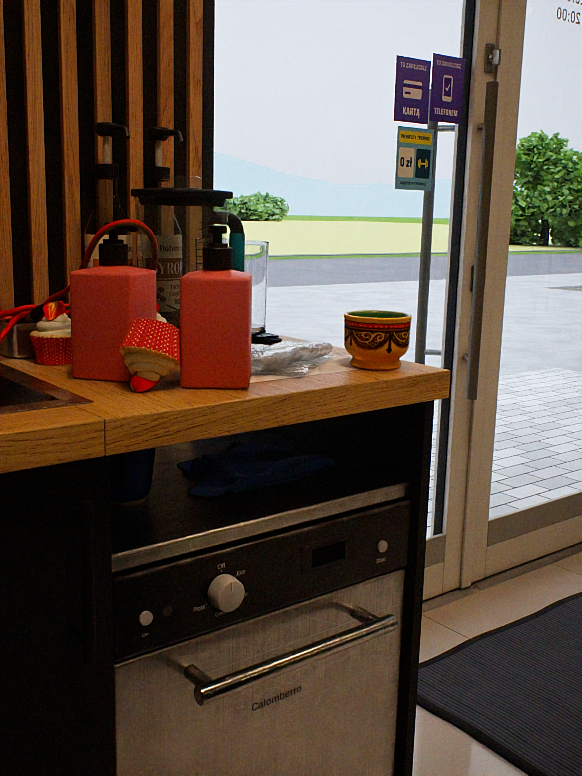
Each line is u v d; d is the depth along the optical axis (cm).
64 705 89.6
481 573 258.0
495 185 230.2
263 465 120.1
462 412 239.6
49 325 109.9
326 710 116.5
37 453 80.3
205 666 102.1
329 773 119.1
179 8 141.7
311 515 108.9
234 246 134.0
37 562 84.9
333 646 106.4
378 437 124.2
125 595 93.0
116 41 136.0
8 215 129.0
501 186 233.5
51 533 85.3
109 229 99.7
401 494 118.7
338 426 130.8
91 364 101.5
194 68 143.9
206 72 146.8
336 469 124.0
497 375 246.5
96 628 90.4
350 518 112.6
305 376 107.6
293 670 111.3
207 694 95.2
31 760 88.3
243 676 98.4
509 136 232.0
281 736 112.0
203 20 144.8
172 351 95.8
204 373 98.3
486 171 217.6
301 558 108.2
